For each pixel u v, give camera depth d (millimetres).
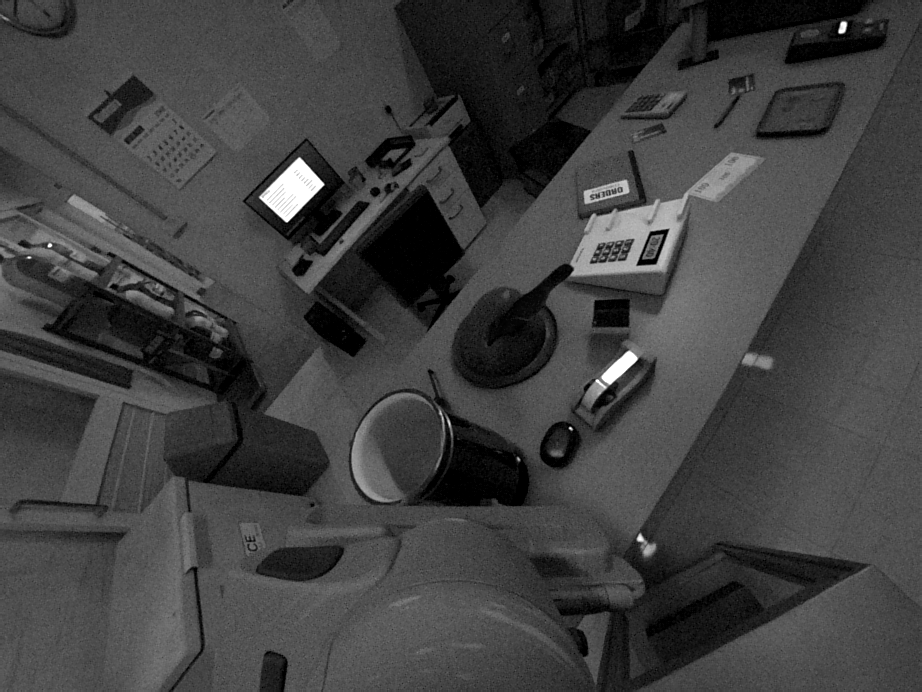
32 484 1227
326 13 1653
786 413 1034
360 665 64
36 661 846
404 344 2151
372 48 1877
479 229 2332
